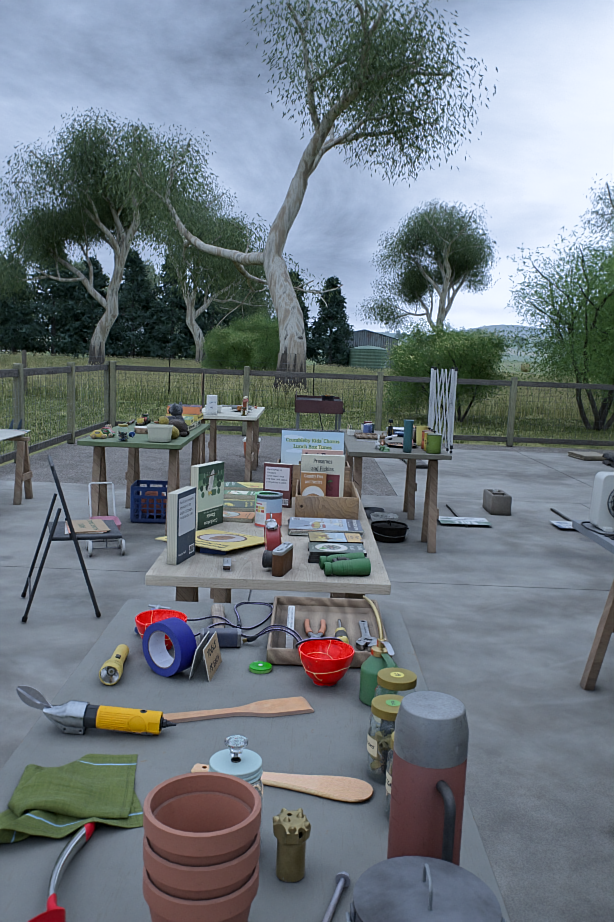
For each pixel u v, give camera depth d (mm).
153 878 863
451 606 4772
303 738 1456
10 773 1299
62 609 4439
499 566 5753
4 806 1205
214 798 946
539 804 2665
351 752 1412
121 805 1213
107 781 1270
